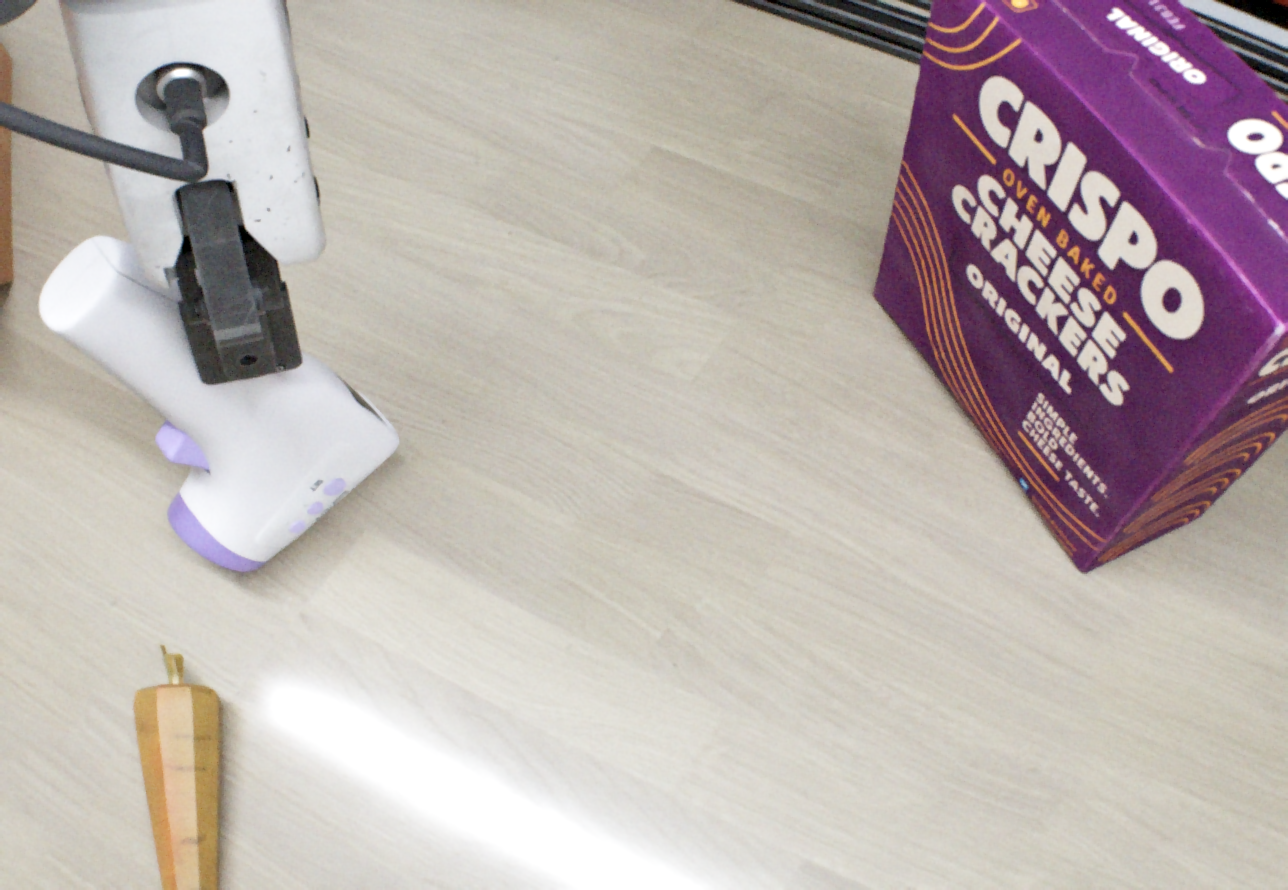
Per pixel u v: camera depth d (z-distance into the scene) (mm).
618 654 491
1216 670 473
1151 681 473
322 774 473
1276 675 470
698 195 591
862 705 476
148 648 500
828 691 480
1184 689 470
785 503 517
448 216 592
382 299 572
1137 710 468
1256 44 603
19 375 565
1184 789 451
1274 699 465
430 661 493
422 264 580
